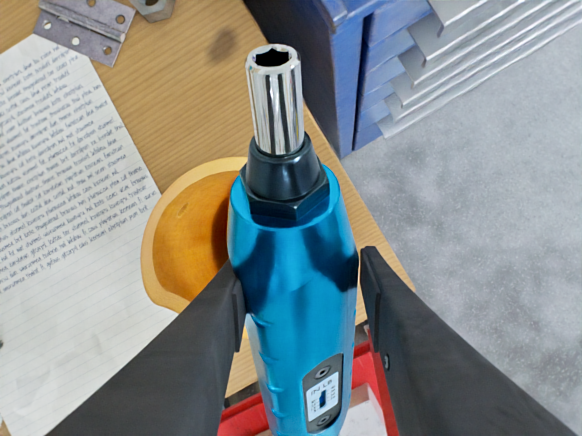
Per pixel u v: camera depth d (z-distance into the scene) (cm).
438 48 43.0
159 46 40.6
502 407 7.2
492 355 123.4
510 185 122.9
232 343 11.6
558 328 121.5
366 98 62.6
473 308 124.0
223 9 39.9
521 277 122.6
